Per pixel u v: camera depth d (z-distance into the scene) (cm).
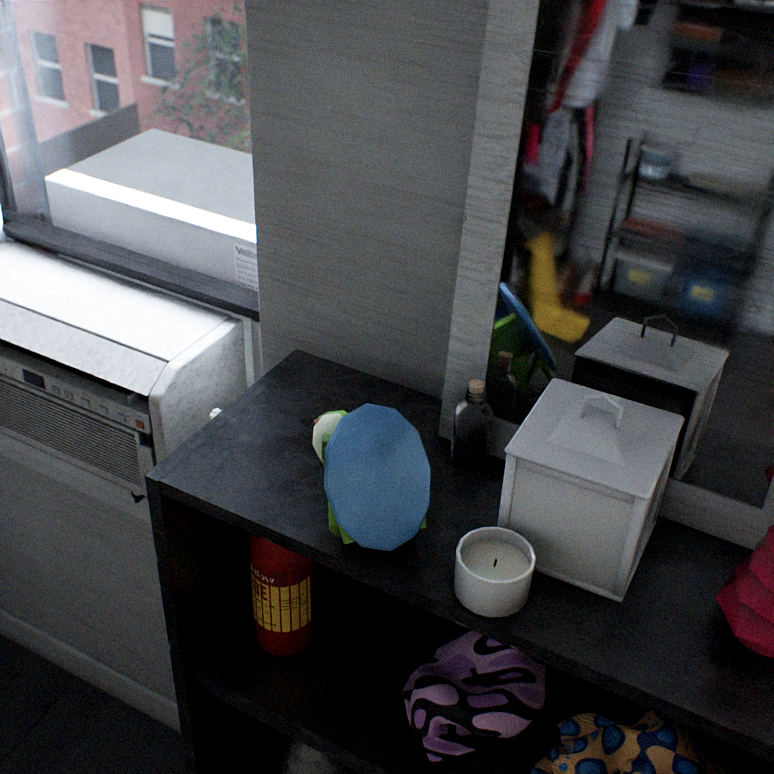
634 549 85.7
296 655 121.8
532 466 86.1
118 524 173.2
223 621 123.4
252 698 116.5
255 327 155.6
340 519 89.8
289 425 109.5
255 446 106.3
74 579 191.0
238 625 125.4
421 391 122.8
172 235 166.3
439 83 100.8
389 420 91.5
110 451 152.9
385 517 91.0
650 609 89.2
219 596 120.5
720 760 111.7
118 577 182.3
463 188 105.5
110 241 174.7
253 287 162.9
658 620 88.1
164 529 105.0
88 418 151.1
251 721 140.5
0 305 156.2
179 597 112.1
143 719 201.6
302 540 94.9
